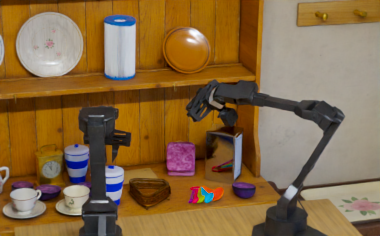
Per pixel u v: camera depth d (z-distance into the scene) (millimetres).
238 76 2947
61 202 2793
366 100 3378
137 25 2960
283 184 3399
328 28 3220
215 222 2638
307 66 3249
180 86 3086
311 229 2485
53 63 2903
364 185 3354
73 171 2951
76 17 2888
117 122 3063
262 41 3159
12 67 2883
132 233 2559
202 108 2569
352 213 3158
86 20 2902
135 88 2845
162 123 3115
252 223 2635
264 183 3000
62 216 2728
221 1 3020
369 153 3468
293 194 2449
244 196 2864
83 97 2993
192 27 3017
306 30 3196
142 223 2624
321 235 2450
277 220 2476
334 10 3183
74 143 3042
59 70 2904
